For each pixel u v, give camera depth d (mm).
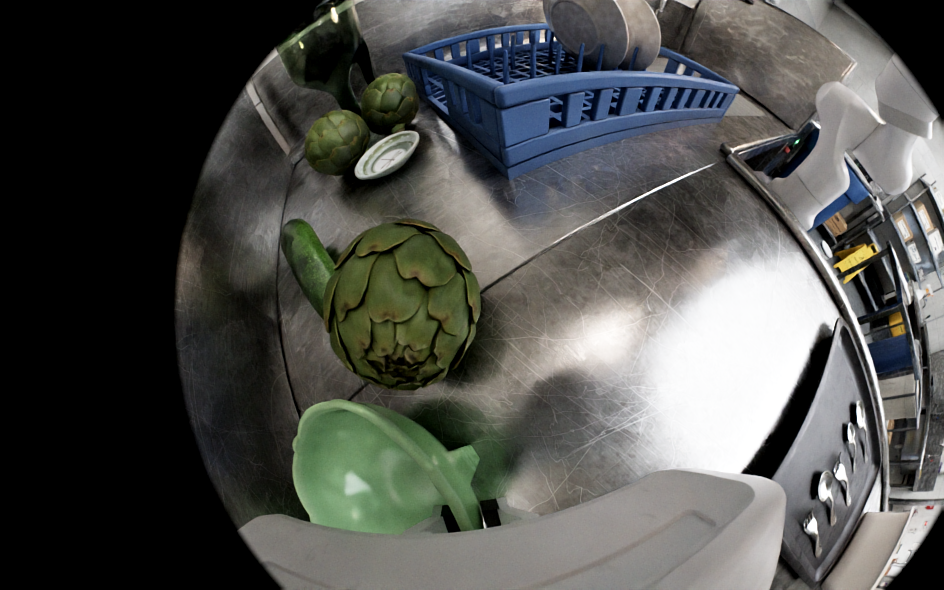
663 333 185
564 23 205
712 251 221
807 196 308
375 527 81
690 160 269
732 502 50
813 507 134
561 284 185
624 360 174
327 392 125
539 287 182
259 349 82
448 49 287
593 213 211
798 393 189
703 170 267
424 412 141
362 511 83
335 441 88
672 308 193
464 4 175
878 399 199
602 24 180
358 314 67
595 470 147
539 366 164
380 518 90
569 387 163
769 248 243
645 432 160
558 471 144
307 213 165
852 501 145
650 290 195
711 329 193
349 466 94
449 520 74
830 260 1754
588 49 250
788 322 213
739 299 209
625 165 241
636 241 208
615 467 150
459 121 206
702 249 219
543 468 143
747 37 351
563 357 169
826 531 128
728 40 424
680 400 171
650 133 276
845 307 233
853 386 206
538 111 156
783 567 115
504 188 207
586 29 202
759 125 429
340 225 170
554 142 201
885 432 182
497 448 143
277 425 73
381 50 167
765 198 272
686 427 165
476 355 160
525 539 54
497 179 209
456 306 96
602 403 163
